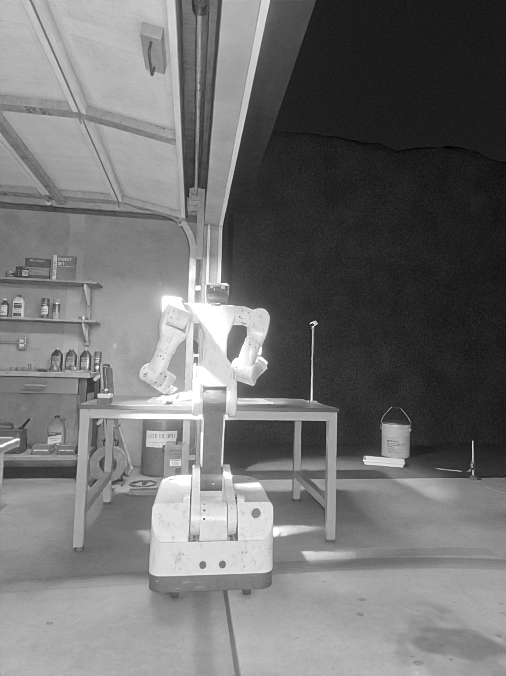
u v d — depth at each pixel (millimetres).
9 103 2247
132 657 1458
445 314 6243
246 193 4467
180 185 2938
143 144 2589
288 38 2383
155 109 2203
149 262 4457
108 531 2579
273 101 2940
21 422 4193
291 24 2287
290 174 6121
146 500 3209
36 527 2612
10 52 1940
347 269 6196
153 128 2346
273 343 5961
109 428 3115
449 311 6264
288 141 6131
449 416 6232
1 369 4195
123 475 3942
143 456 3981
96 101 2249
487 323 6298
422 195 6324
